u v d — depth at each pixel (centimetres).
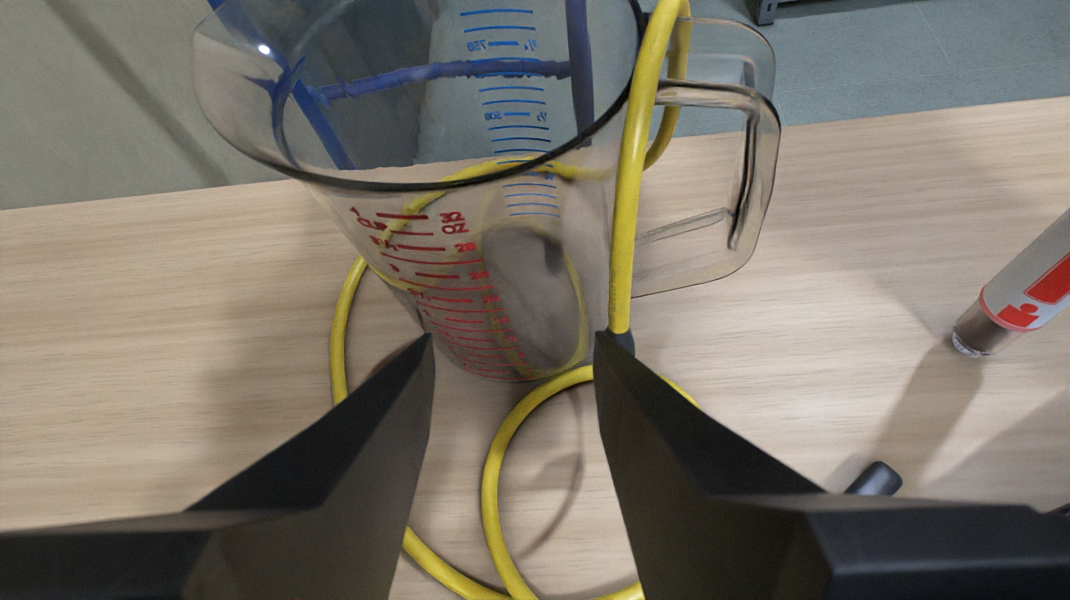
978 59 133.5
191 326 30.2
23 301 32.6
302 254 31.7
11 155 42.4
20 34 43.8
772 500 6.4
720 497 7.1
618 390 10.4
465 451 24.9
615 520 22.7
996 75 130.4
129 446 27.1
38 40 45.2
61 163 46.3
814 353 25.2
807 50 142.2
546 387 25.2
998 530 5.1
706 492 7.4
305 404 27.0
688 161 31.6
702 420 9.0
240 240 32.8
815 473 22.7
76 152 47.7
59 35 47.1
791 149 31.1
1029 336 24.4
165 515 6.4
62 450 27.4
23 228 35.6
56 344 30.7
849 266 27.1
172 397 28.1
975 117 30.6
